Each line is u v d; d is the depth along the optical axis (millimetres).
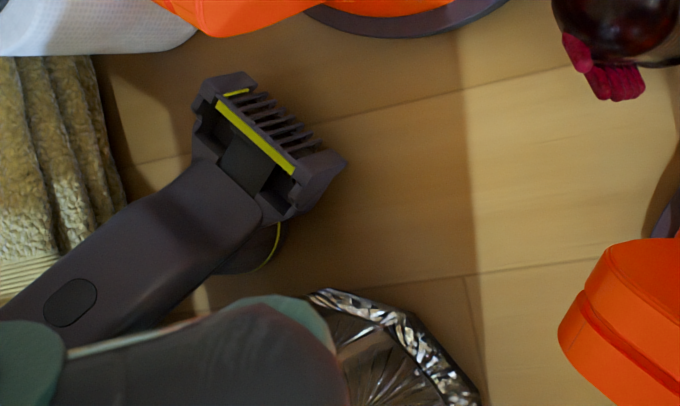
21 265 353
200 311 368
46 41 297
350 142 329
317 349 57
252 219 323
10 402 55
